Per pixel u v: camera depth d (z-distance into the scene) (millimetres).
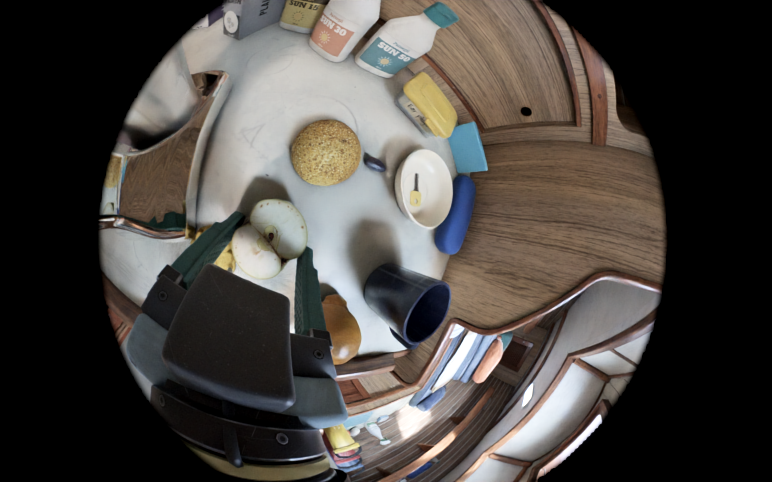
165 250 63
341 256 192
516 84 131
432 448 492
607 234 80
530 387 537
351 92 157
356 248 202
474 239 293
